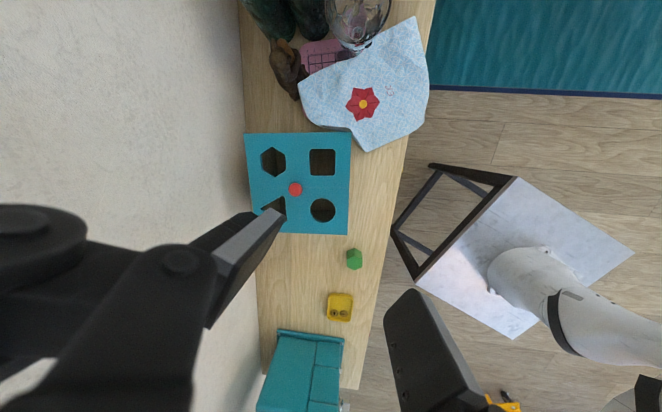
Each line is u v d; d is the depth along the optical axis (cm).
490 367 136.7
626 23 73.0
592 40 75.6
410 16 34.1
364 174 43.9
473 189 86.2
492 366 136.2
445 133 91.7
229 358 46.7
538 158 91.1
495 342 129.1
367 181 44.4
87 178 17.5
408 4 33.6
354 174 44.2
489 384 142.2
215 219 36.2
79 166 16.9
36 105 14.3
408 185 101.4
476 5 75.7
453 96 86.6
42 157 14.8
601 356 34.3
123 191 20.5
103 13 17.5
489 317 61.5
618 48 75.5
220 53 33.1
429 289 60.4
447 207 103.1
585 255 51.8
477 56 80.8
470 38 79.2
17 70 13.3
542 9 74.2
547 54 78.3
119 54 19.0
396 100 38.1
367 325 58.6
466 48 80.3
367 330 59.2
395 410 163.5
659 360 28.1
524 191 48.2
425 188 88.2
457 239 54.3
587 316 35.5
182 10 25.2
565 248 51.8
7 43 12.8
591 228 49.4
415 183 100.7
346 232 35.3
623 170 89.1
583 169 90.6
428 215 105.6
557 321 38.8
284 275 55.7
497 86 83.5
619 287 107.6
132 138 20.8
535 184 94.9
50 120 15.0
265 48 38.0
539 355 128.8
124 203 20.7
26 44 13.6
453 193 100.4
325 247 51.2
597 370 127.8
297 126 42.1
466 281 58.1
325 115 39.5
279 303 59.4
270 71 39.2
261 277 56.8
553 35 76.3
